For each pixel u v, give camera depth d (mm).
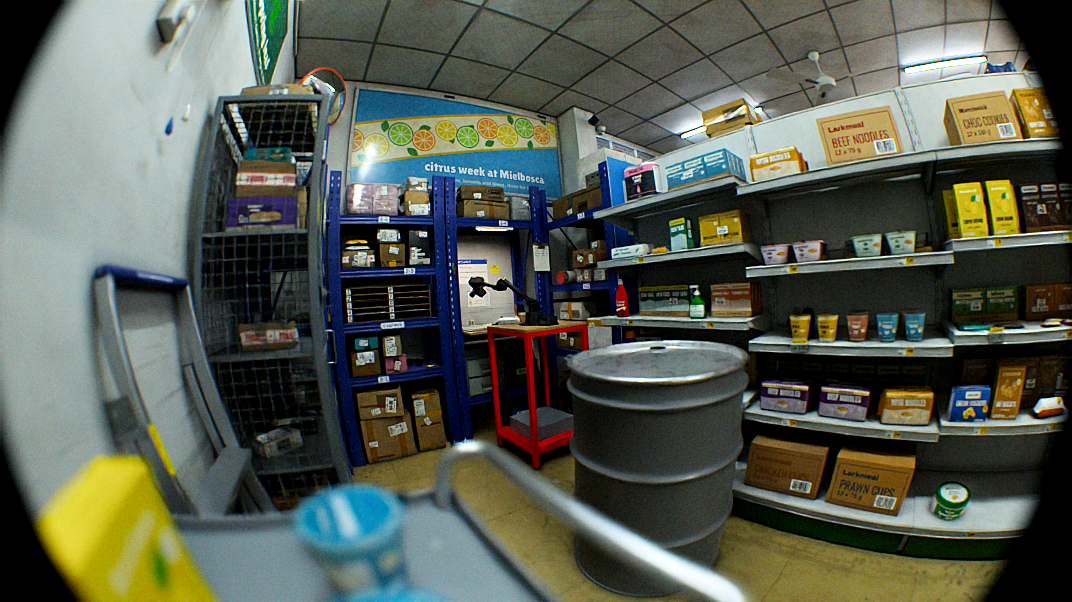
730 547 966
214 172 798
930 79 1227
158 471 262
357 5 1499
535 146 3361
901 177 819
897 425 684
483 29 2002
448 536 325
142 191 366
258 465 741
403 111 2610
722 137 1620
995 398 304
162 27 234
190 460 481
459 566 273
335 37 1748
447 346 2326
